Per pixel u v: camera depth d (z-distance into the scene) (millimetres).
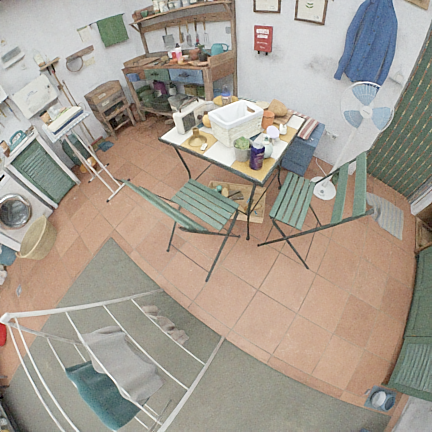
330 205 1426
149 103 2114
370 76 771
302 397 705
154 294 1162
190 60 1380
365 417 490
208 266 1254
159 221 1480
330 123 1356
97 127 2132
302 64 1098
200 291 1165
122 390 334
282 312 1040
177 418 684
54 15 741
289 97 1424
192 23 1234
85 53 1349
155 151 1982
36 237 1409
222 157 795
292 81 1278
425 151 932
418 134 829
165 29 1327
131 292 1173
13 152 1014
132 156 1987
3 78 727
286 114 942
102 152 2136
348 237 1255
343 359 795
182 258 1298
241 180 1639
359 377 691
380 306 927
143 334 1011
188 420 677
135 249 1360
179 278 1220
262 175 722
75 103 1651
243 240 1336
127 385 359
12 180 1069
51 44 956
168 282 1209
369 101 693
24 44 703
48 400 599
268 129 800
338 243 1242
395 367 592
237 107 815
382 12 385
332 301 1026
